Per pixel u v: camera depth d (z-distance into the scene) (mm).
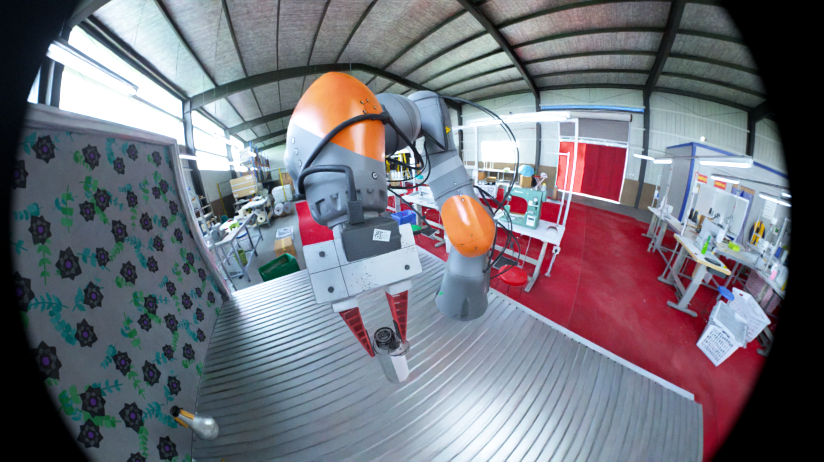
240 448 141
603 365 255
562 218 3592
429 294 768
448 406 324
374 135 183
